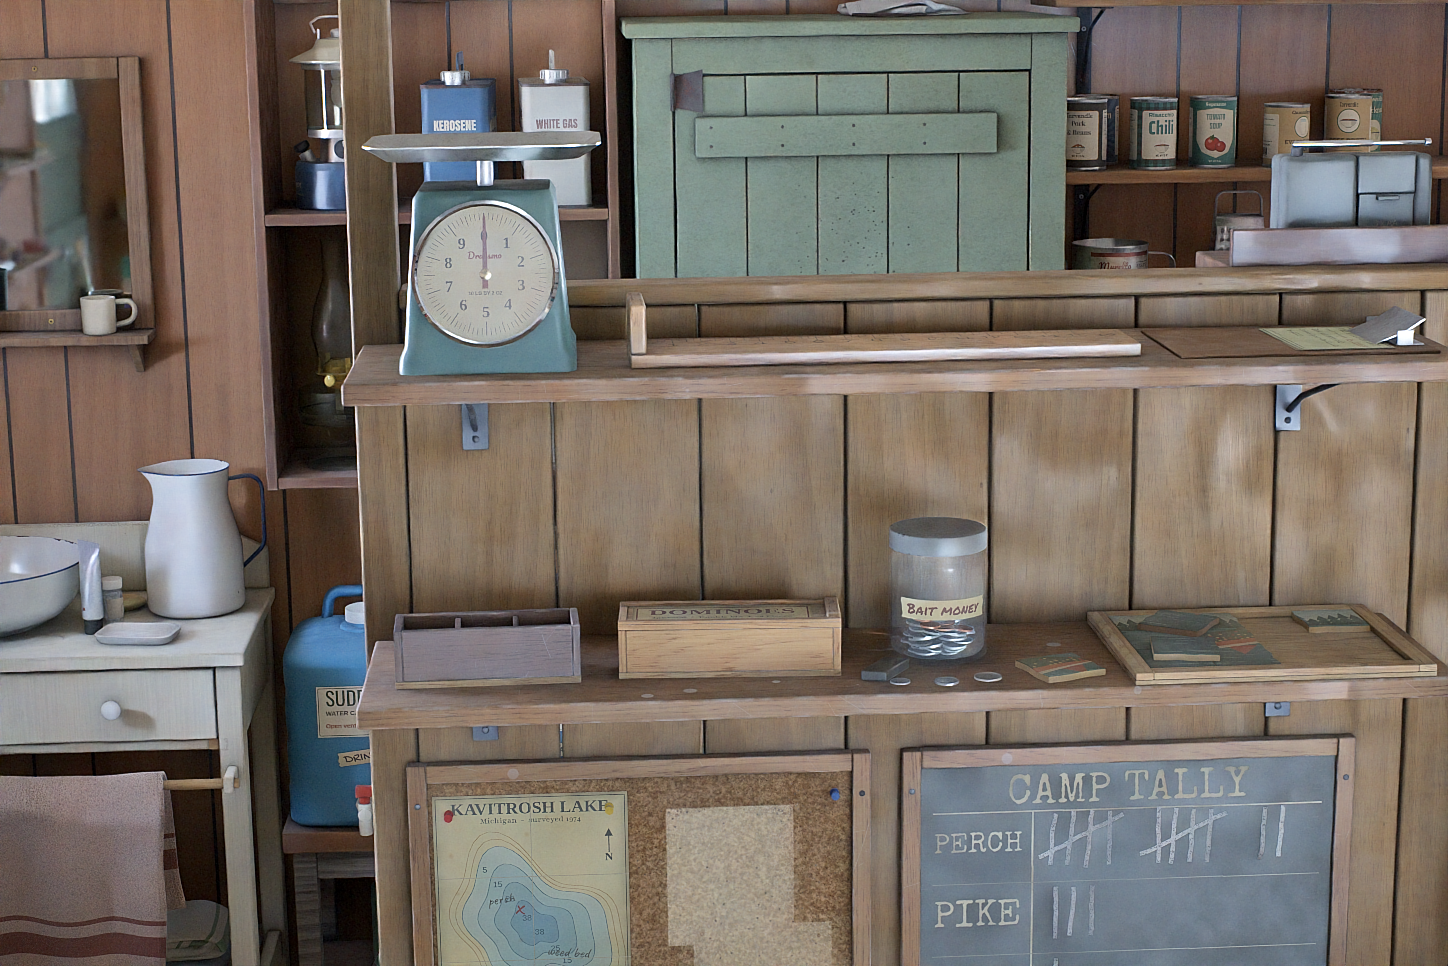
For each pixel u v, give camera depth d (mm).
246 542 4194
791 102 3695
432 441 2277
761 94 3690
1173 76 4148
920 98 3704
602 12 4042
